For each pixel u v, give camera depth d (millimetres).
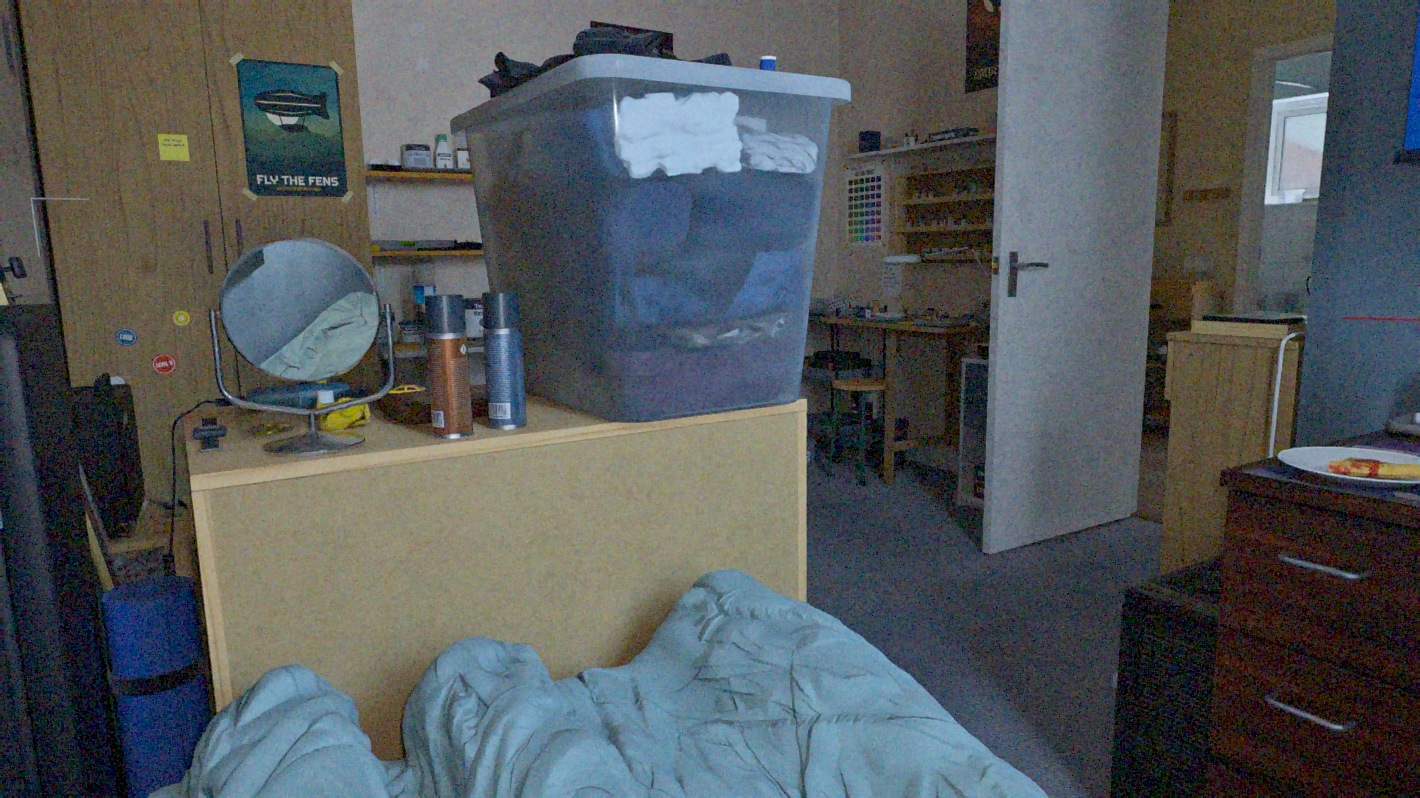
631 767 892
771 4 4441
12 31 2464
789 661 947
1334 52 1702
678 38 4199
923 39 4180
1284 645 1245
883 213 4525
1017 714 2049
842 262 4836
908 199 4263
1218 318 1985
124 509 1610
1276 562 1243
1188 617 1488
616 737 946
